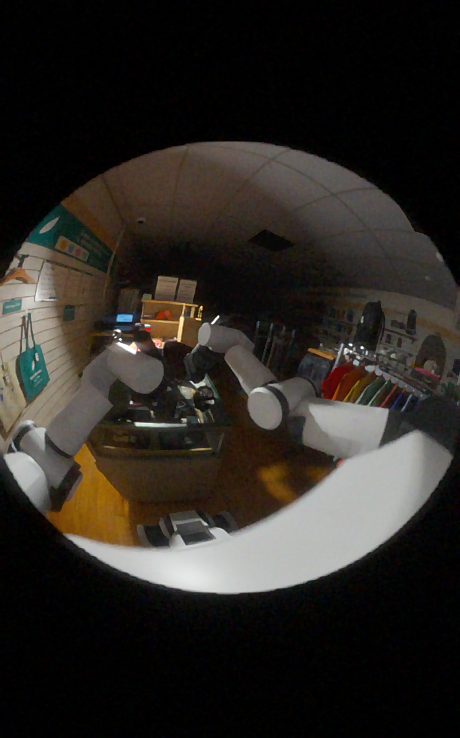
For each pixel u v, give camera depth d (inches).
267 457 54.40
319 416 7.56
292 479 43.38
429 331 35.74
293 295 166.33
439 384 28.51
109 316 80.75
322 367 50.10
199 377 21.44
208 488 28.16
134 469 19.07
